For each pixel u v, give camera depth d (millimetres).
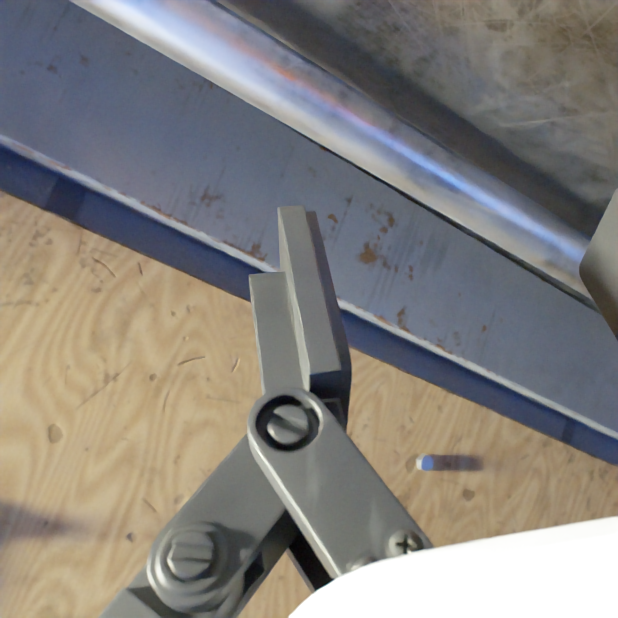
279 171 346
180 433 326
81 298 305
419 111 289
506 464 429
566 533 75
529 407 471
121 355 313
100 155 303
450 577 69
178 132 321
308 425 89
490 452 423
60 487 299
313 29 258
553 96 244
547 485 447
